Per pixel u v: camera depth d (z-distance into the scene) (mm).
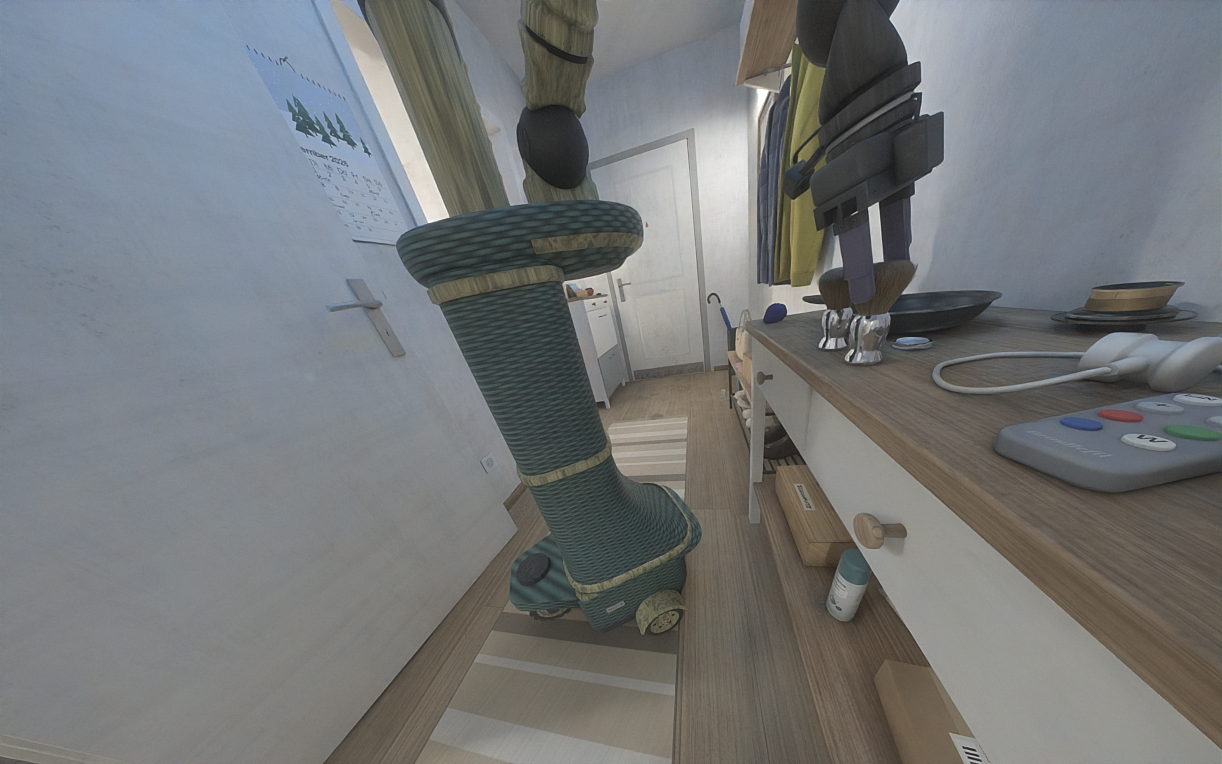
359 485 731
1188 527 99
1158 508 108
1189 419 127
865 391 251
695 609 831
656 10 1564
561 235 382
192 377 496
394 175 977
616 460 1692
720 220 2302
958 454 157
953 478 146
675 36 1755
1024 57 377
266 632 572
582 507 588
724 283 2542
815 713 584
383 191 942
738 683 655
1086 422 136
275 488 591
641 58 1874
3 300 359
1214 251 250
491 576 1079
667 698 652
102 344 420
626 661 737
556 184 449
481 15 1405
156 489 461
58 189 390
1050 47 349
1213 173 247
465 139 354
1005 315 383
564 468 533
